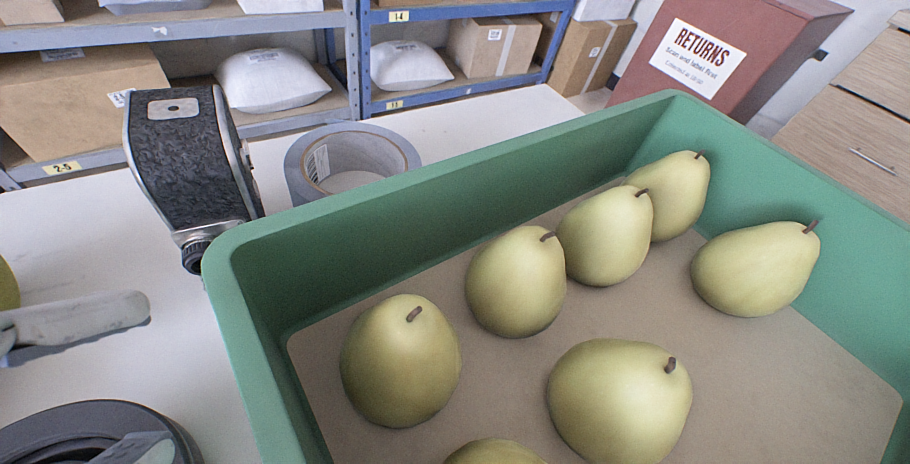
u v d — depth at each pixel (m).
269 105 1.419
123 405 0.165
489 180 0.244
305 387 0.213
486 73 1.953
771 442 0.237
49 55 1.079
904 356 0.272
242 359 0.127
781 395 0.261
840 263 0.283
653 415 0.162
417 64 1.669
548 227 0.331
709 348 0.276
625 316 0.282
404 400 0.168
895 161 1.062
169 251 0.262
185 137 0.174
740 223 0.330
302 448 0.118
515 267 0.205
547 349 0.254
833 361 0.287
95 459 0.109
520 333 0.226
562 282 0.215
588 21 1.961
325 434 0.200
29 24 0.925
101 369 0.208
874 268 0.268
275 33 1.621
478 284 0.225
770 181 0.300
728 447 0.231
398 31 1.932
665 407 0.160
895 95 1.022
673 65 1.634
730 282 0.270
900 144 1.044
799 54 1.451
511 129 0.437
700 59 1.540
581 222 0.263
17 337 0.085
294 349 0.226
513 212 0.308
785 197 0.296
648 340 0.272
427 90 1.782
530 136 0.246
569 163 0.302
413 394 0.167
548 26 2.079
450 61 2.021
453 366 0.181
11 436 0.152
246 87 1.342
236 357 0.127
